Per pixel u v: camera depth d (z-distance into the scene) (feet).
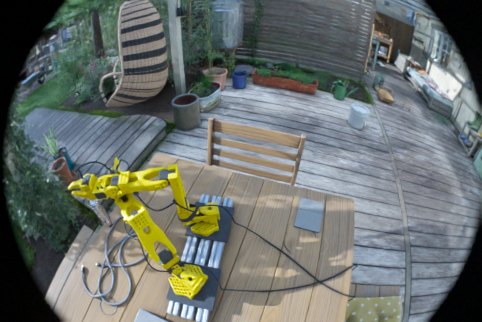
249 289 1.906
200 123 8.173
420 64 14.500
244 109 8.961
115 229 2.279
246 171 3.444
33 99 12.488
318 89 10.846
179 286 1.748
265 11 11.015
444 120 10.280
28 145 2.849
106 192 1.551
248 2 10.832
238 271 2.047
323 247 2.236
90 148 6.535
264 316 1.692
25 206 2.609
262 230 2.407
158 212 2.518
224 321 1.646
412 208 5.388
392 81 14.025
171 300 1.665
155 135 7.035
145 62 5.936
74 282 1.645
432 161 7.074
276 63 13.358
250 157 3.324
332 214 2.556
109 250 2.040
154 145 7.042
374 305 2.230
